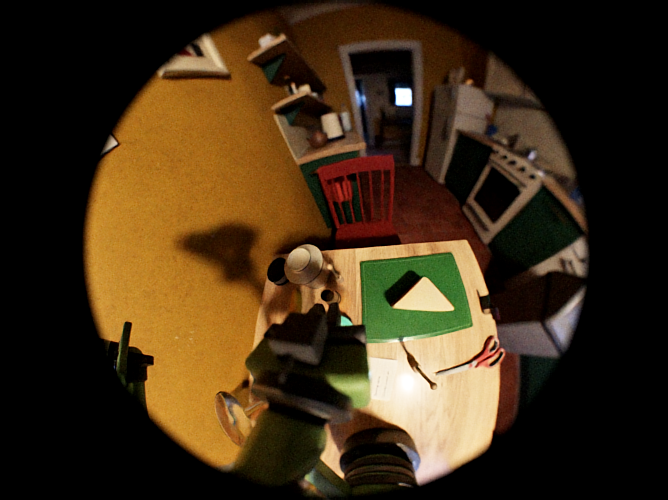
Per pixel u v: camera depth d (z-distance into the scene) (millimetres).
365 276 306
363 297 280
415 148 1588
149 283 75
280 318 303
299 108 437
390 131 2569
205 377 109
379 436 74
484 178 612
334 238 1379
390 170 504
